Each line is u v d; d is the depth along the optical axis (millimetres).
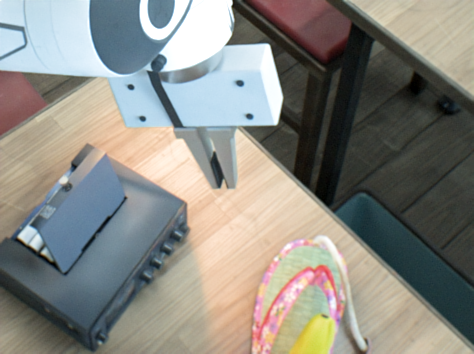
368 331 965
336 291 980
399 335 961
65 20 536
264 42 2121
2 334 974
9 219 1064
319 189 1751
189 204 1070
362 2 1269
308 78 1600
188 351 956
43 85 2059
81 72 564
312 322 894
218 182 776
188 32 644
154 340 965
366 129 1955
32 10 546
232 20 680
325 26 1572
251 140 1126
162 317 981
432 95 2008
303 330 898
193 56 656
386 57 2082
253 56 691
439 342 955
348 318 975
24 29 542
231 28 677
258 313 965
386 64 2068
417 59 1204
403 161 1901
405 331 963
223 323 975
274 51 1854
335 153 1631
